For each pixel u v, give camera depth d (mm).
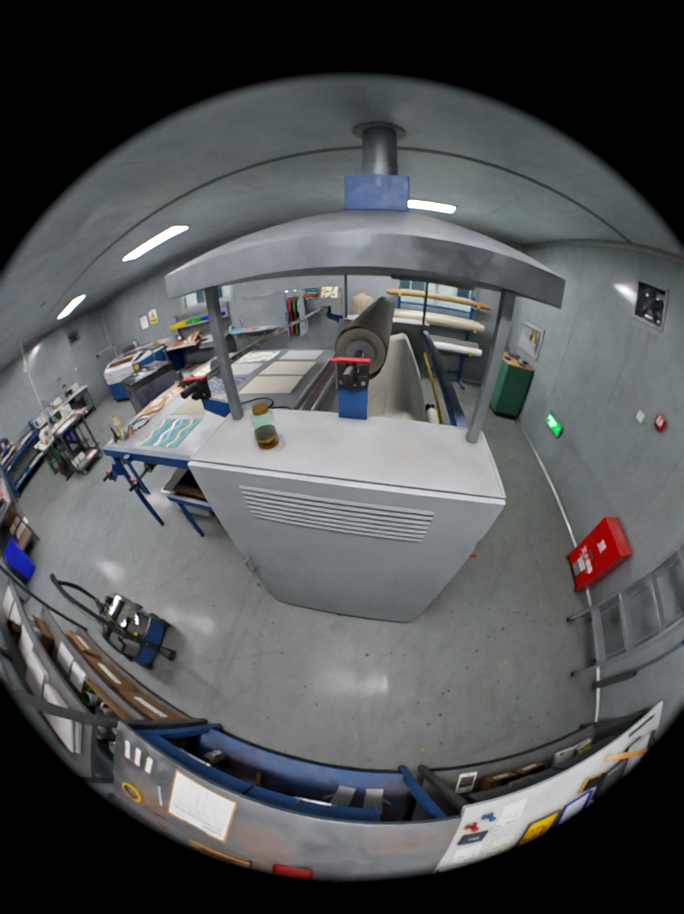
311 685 1161
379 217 525
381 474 619
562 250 1358
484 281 372
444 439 728
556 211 696
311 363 2110
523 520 2015
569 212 583
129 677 854
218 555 1792
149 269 2839
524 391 2981
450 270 376
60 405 3107
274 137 368
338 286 3507
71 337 2961
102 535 1782
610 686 625
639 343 820
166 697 913
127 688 721
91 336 3660
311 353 2337
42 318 1137
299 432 749
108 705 399
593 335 1407
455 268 370
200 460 665
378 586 1008
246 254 395
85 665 536
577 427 1886
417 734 902
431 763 728
